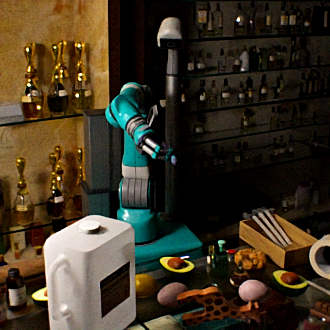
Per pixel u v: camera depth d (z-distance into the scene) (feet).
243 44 9.141
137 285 4.735
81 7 7.300
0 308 4.313
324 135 10.641
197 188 9.413
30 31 7.320
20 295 4.558
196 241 6.249
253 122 9.664
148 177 6.102
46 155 7.886
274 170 10.202
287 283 4.777
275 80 9.677
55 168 8.005
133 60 7.238
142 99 5.584
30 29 7.313
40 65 7.510
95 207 6.699
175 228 6.567
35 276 7.183
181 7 8.391
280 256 5.329
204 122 9.143
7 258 7.628
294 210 9.748
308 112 10.272
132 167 6.042
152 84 8.480
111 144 6.562
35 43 7.397
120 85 7.013
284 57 9.651
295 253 5.318
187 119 8.961
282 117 9.975
